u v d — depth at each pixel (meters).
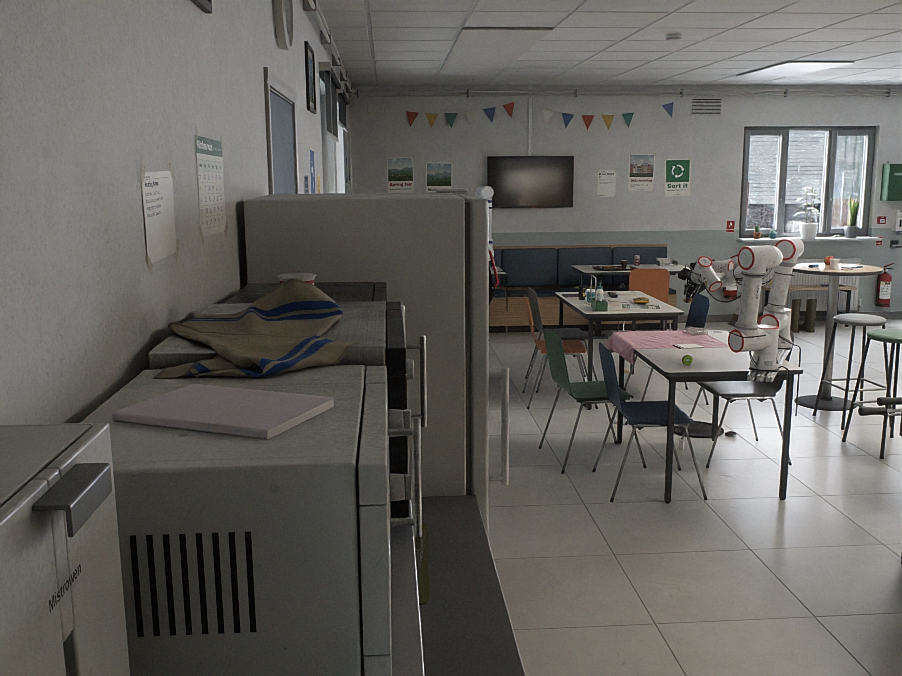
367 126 9.890
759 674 3.226
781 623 3.586
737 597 3.807
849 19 5.633
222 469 0.876
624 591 3.871
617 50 7.044
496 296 9.877
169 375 1.264
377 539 0.900
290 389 1.183
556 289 10.143
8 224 0.927
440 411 2.463
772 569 4.068
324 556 0.899
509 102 9.946
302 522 0.891
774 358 4.581
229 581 0.897
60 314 1.069
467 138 9.987
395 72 8.518
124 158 1.344
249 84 2.607
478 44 6.515
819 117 10.212
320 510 0.890
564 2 4.988
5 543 0.566
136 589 0.892
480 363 2.446
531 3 5.011
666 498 4.871
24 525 0.596
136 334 1.390
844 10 5.297
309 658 0.918
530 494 5.034
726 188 10.290
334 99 6.451
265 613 0.906
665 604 3.752
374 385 1.210
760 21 5.683
